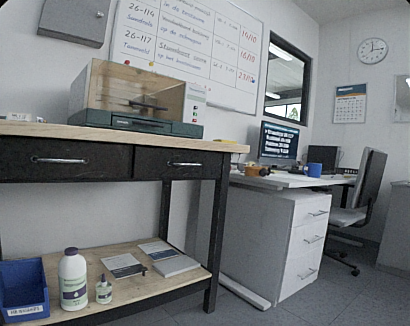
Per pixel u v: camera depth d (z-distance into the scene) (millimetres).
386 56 1957
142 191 1393
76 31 976
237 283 1301
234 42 1681
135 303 820
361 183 1340
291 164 2070
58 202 1113
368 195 1417
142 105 764
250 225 1281
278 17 1988
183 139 784
